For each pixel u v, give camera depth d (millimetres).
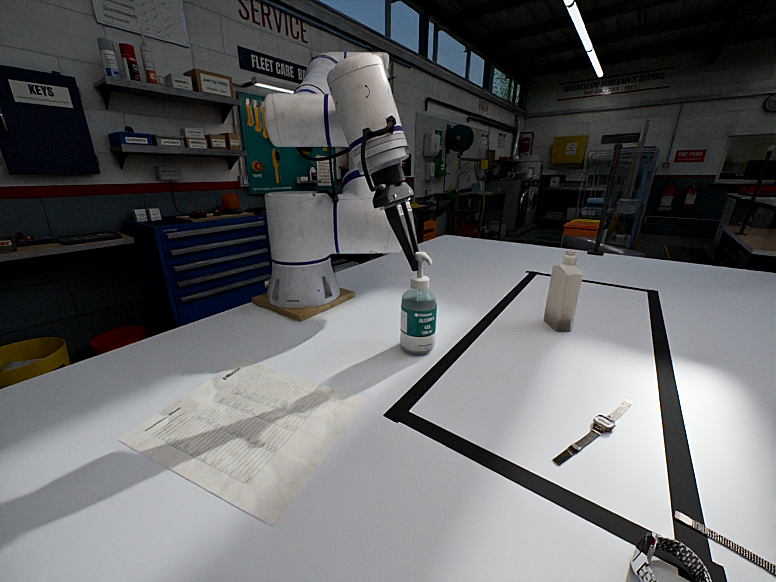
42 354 1724
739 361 613
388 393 528
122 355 641
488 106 5818
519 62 6735
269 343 684
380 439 437
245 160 2440
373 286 1025
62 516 340
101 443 432
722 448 421
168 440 436
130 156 1906
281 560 301
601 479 379
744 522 332
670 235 6489
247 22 2282
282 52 2530
